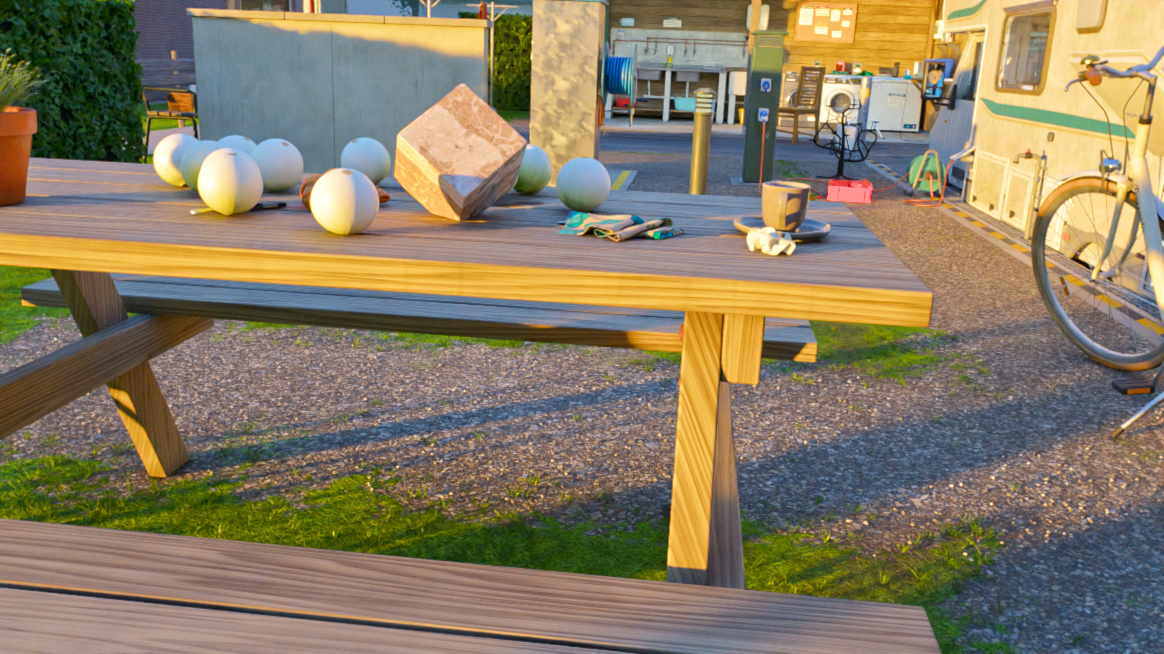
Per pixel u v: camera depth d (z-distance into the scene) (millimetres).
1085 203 5350
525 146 1345
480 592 985
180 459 2305
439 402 2806
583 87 6197
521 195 1651
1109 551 2086
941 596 1878
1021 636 1755
